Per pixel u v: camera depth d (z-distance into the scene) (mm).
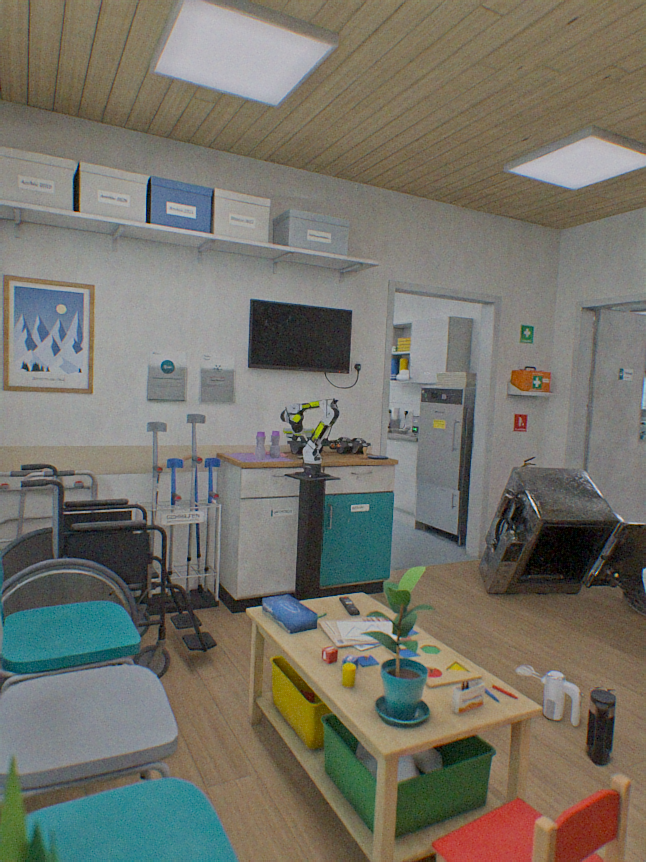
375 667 1864
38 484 2324
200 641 2693
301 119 3084
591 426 4856
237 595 3356
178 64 2524
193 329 3572
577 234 4750
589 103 2783
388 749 1441
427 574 4329
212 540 3743
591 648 3168
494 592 3967
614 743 2298
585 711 2525
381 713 1595
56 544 2480
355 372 4114
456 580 4220
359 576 3724
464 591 3992
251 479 3334
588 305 4642
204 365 3599
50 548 2839
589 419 4873
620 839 1298
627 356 4980
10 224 3088
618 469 5053
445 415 5257
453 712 1621
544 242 4820
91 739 1424
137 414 3465
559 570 4056
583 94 2703
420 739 1488
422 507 5586
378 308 4154
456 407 5125
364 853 1697
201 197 3256
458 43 2354
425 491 5546
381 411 4240
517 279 4722
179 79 2645
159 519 3577
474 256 4504
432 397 5421
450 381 5353
